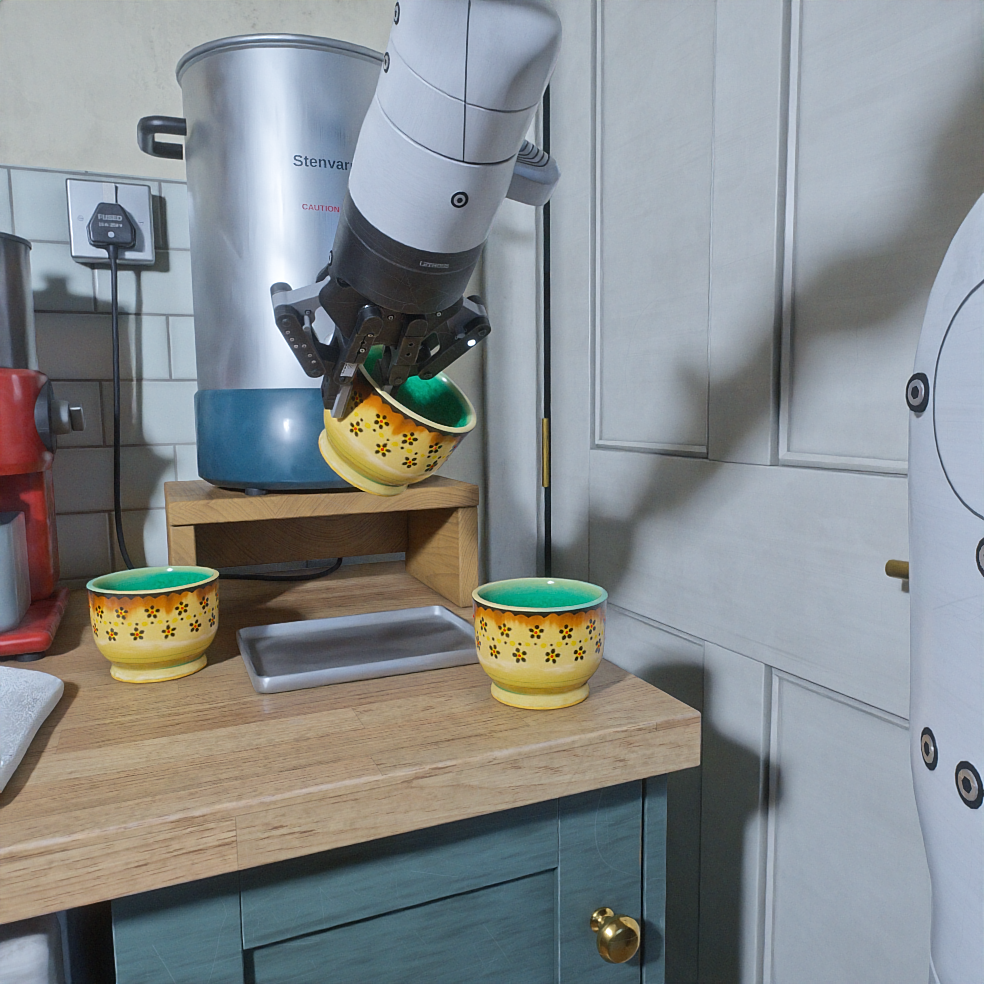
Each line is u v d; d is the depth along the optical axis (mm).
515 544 1161
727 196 821
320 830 461
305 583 973
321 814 460
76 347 927
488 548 1148
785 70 752
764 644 811
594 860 587
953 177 619
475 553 847
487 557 1152
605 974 601
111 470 955
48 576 785
